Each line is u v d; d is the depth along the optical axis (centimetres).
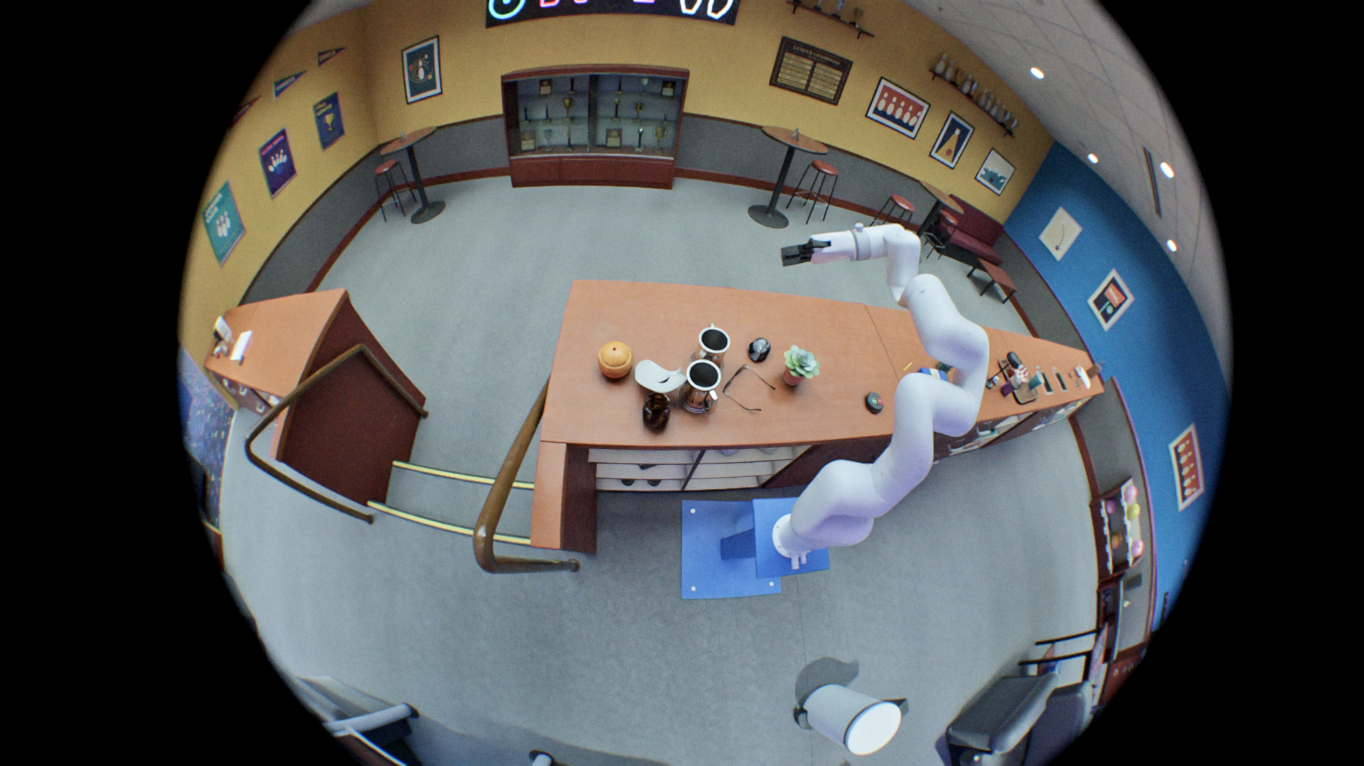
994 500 165.1
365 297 200.3
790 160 308.5
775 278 302.7
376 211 278.6
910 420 40.5
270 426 77.1
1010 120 264.5
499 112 275.5
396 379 137.0
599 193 344.0
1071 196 260.6
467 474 139.0
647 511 137.3
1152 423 120.2
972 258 458.3
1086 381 176.6
